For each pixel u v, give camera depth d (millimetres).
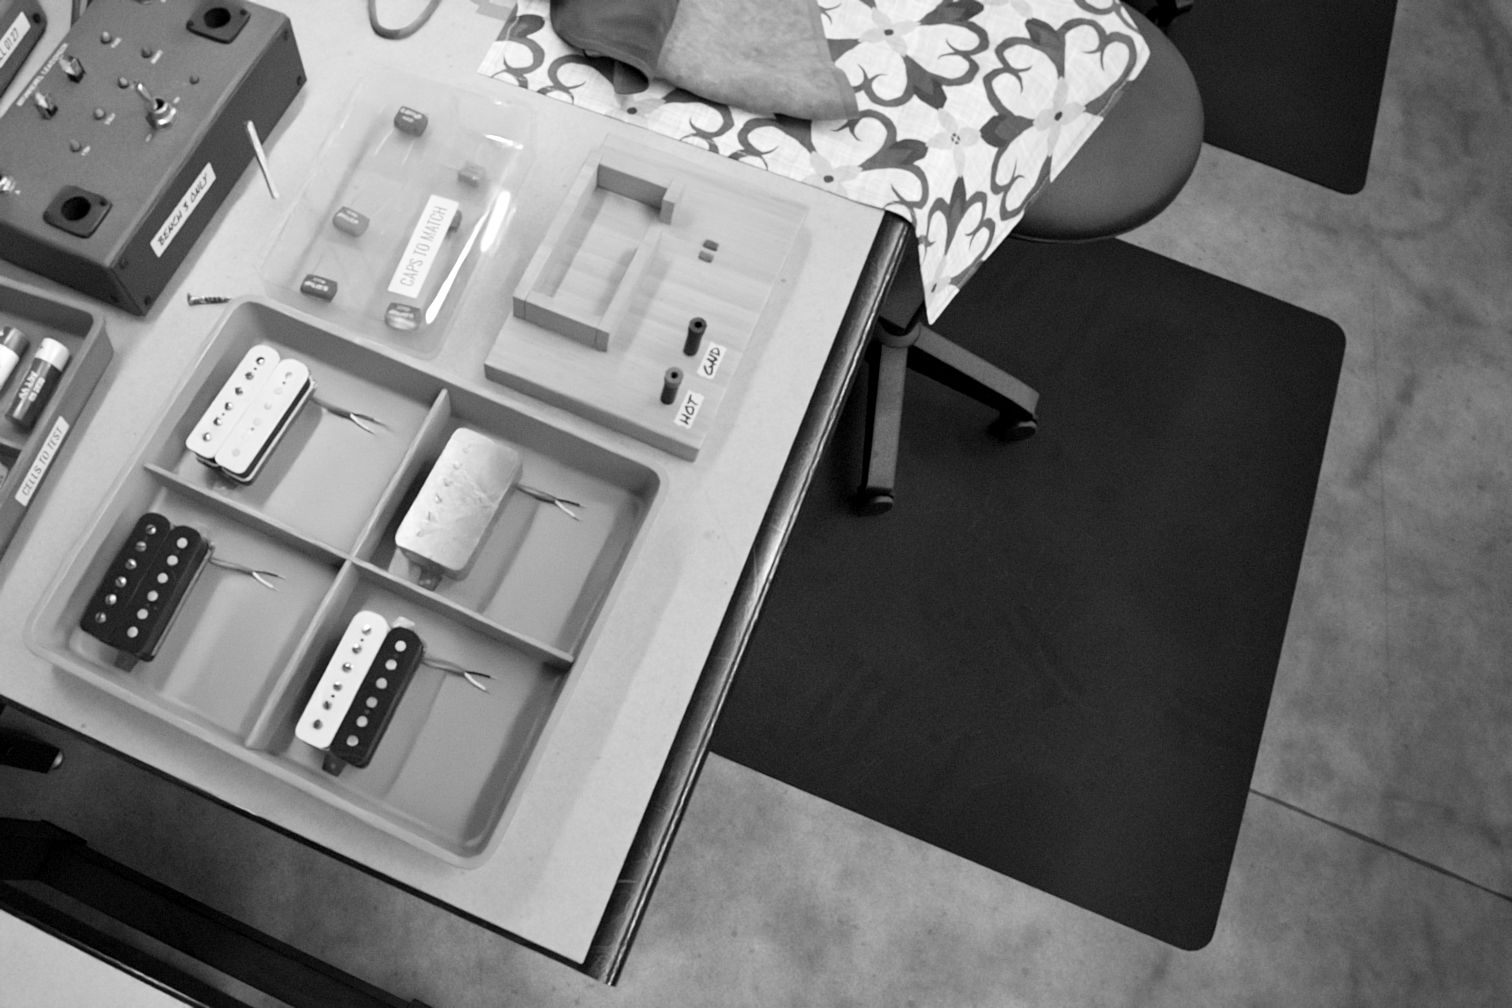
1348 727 1175
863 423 1287
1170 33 1461
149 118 421
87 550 393
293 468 425
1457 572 1226
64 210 413
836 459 1274
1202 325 1322
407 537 389
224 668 401
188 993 376
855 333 444
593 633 376
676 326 428
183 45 436
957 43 485
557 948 375
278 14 440
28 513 425
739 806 1161
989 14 489
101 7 443
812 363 439
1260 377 1300
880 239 457
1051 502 1254
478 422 424
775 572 417
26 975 374
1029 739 1174
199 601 409
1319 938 1110
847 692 1192
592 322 411
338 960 1121
